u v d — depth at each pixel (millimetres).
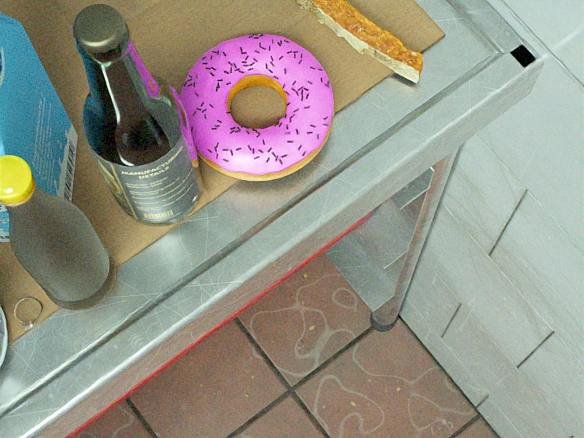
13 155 538
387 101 760
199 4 780
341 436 1573
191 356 1610
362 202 744
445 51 773
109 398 723
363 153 740
